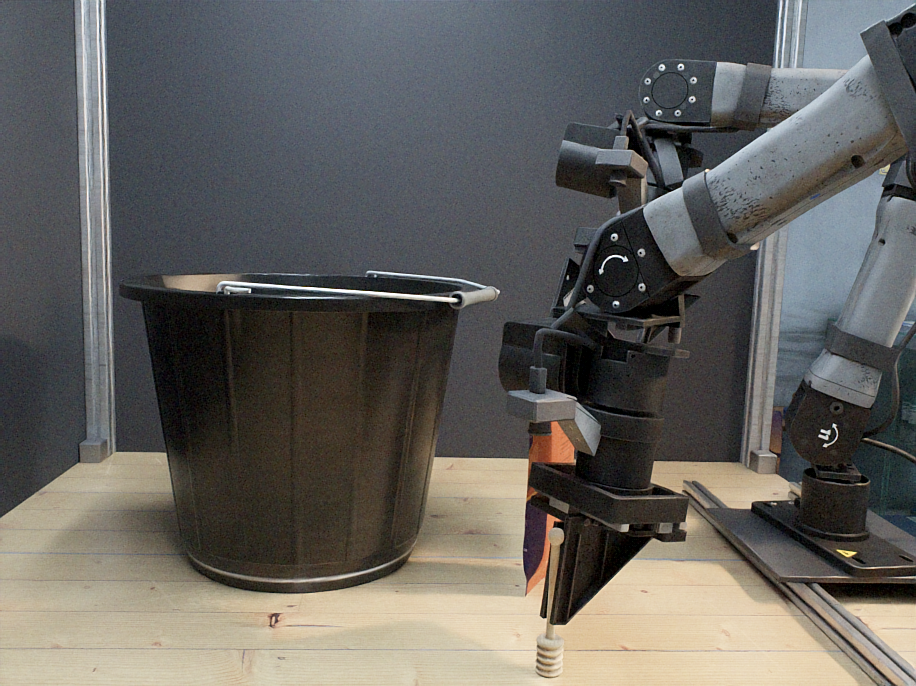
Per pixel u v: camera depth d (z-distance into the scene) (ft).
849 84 1.585
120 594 2.384
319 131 3.703
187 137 3.675
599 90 3.746
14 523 2.909
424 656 2.093
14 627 2.171
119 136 3.659
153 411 3.836
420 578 2.562
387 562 2.544
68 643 2.099
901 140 1.561
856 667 2.110
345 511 2.375
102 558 2.633
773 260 3.822
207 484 2.368
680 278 1.869
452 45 3.684
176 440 2.416
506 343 2.152
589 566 2.030
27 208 3.105
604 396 1.975
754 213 1.732
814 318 8.461
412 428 2.457
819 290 8.424
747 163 1.724
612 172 2.567
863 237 8.385
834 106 1.608
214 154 3.692
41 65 3.193
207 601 2.358
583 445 1.978
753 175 1.717
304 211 3.748
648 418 1.963
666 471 3.831
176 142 3.676
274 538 2.353
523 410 1.876
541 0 3.678
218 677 1.964
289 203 3.740
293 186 3.730
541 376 1.905
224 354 2.224
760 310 3.833
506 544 2.865
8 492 3.010
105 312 3.668
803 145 1.651
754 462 3.867
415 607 2.363
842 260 8.400
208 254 3.751
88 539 2.786
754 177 1.716
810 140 1.642
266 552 2.366
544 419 1.853
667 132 2.799
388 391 2.345
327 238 3.771
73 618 2.231
